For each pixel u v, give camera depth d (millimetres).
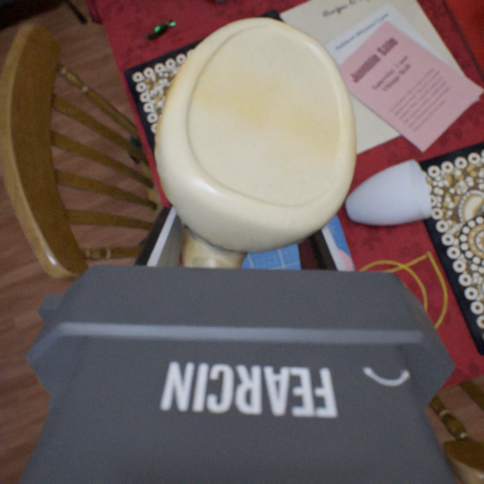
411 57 569
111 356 77
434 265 512
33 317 1347
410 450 62
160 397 69
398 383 73
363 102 565
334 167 123
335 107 133
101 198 1404
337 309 86
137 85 617
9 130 520
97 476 58
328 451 62
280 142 120
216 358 77
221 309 85
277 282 94
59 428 64
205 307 86
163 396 69
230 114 118
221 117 116
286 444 63
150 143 595
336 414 67
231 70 124
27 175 526
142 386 71
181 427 65
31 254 1394
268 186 113
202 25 630
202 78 120
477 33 567
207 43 125
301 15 608
